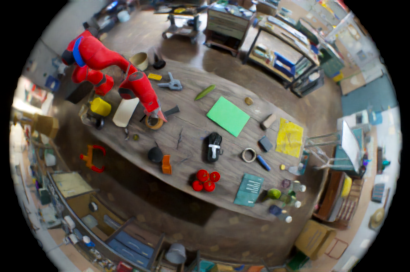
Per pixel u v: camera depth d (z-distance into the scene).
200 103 0.760
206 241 1.345
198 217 1.389
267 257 1.317
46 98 1.419
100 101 0.598
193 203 1.409
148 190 1.399
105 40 1.683
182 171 0.710
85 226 0.576
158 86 0.763
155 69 0.779
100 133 0.707
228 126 0.740
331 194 1.222
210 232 1.367
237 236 1.370
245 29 1.043
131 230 1.034
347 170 1.090
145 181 1.411
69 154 1.356
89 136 1.429
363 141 0.816
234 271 0.949
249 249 1.341
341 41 0.745
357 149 0.657
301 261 0.929
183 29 1.433
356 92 1.151
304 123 1.606
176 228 1.354
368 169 0.661
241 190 0.704
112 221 1.101
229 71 1.632
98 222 1.074
